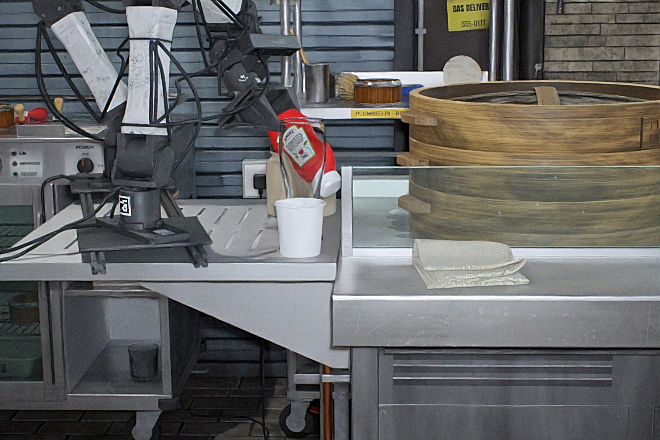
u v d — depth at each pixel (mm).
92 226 1859
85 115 3515
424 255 1665
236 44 2020
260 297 1966
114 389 3203
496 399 1954
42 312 3098
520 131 1758
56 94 3516
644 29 3463
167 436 3334
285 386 3733
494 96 1973
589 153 1754
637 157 1778
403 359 1946
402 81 3492
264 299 1966
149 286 1971
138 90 1802
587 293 1551
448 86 2104
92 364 3415
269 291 1963
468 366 1938
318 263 1736
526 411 1951
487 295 1550
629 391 1941
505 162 1774
